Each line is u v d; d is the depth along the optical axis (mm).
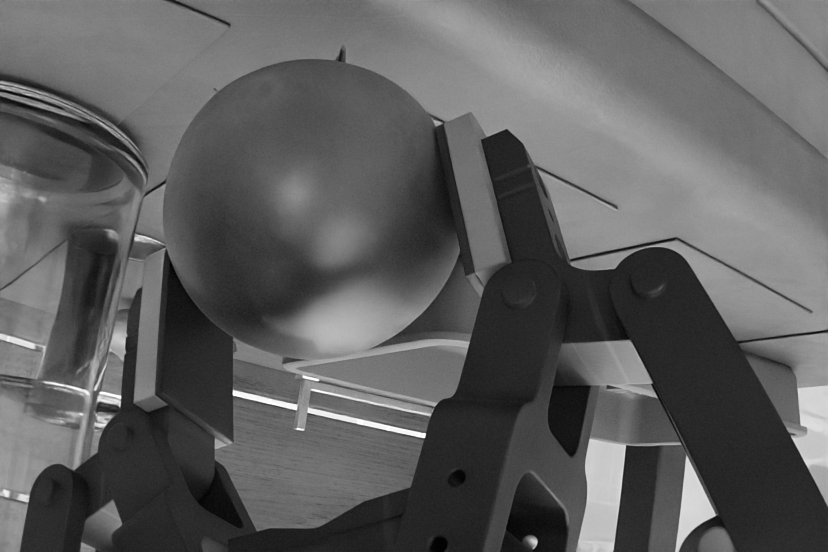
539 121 237
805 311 363
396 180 145
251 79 152
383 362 486
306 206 140
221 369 172
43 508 146
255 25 207
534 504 128
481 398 118
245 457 770
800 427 451
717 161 258
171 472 138
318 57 219
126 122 273
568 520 127
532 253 136
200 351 167
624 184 269
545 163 263
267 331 151
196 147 148
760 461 97
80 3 200
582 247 331
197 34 211
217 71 233
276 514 779
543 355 119
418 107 156
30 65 235
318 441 817
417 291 153
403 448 874
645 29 241
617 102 231
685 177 259
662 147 246
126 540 127
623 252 325
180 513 129
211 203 143
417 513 108
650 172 257
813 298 348
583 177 269
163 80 238
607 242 322
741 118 268
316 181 140
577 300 127
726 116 262
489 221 138
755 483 96
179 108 259
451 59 212
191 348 164
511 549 109
